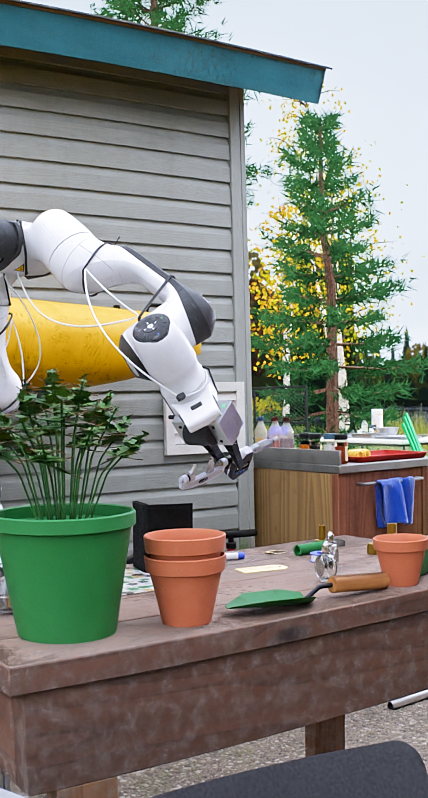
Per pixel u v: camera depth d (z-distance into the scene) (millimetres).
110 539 1232
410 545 1519
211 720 1282
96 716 1182
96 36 3389
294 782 888
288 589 1554
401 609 1477
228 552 1947
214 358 4031
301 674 1373
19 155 3535
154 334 1554
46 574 1206
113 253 1731
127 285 3797
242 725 1311
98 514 1380
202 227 4019
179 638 1246
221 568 1319
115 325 3063
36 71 3574
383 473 3887
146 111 3854
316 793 889
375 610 1445
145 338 1556
